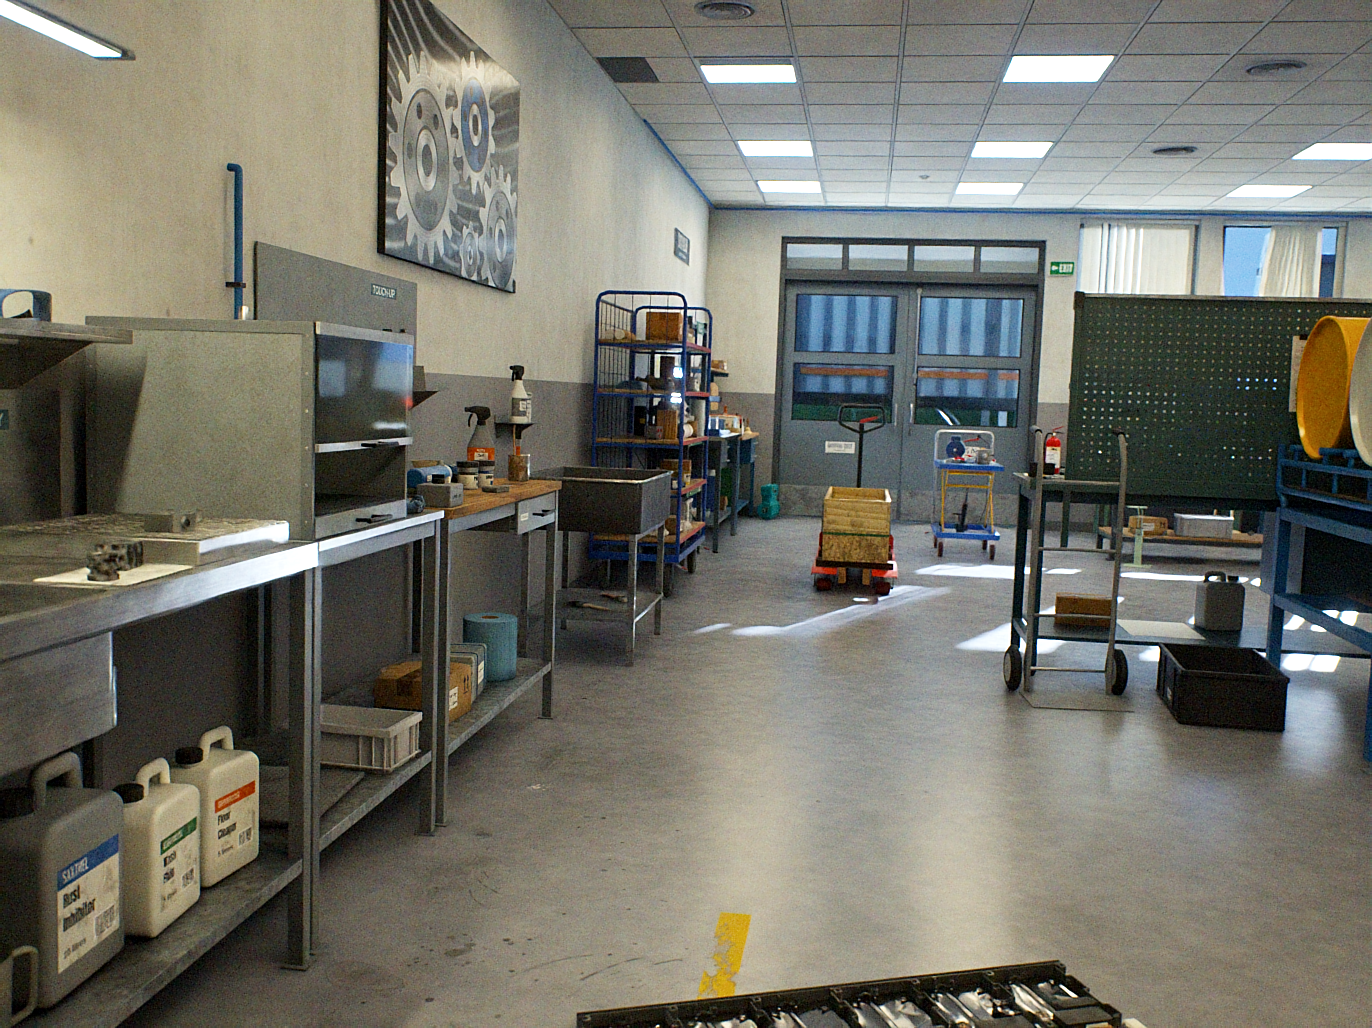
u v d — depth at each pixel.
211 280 3.313
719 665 5.868
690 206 11.780
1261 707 4.985
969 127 9.049
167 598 2.075
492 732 4.591
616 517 5.701
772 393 13.183
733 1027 2.220
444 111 4.932
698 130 9.456
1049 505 12.865
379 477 3.228
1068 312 12.678
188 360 2.694
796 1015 2.263
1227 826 3.819
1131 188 11.303
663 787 4.014
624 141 8.591
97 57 2.339
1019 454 12.992
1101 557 10.679
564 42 6.854
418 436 4.901
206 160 3.261
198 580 2.169
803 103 8.498
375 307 4.385
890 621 7.204
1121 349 5.667
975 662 6.133
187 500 2.722
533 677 4.537
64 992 2.022
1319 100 7.942
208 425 2.700
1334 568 5.672
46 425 2.655
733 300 13.161
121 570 2.158
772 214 13.027
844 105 8.503
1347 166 9.990
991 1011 2.312
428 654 3.473
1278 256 12.387
